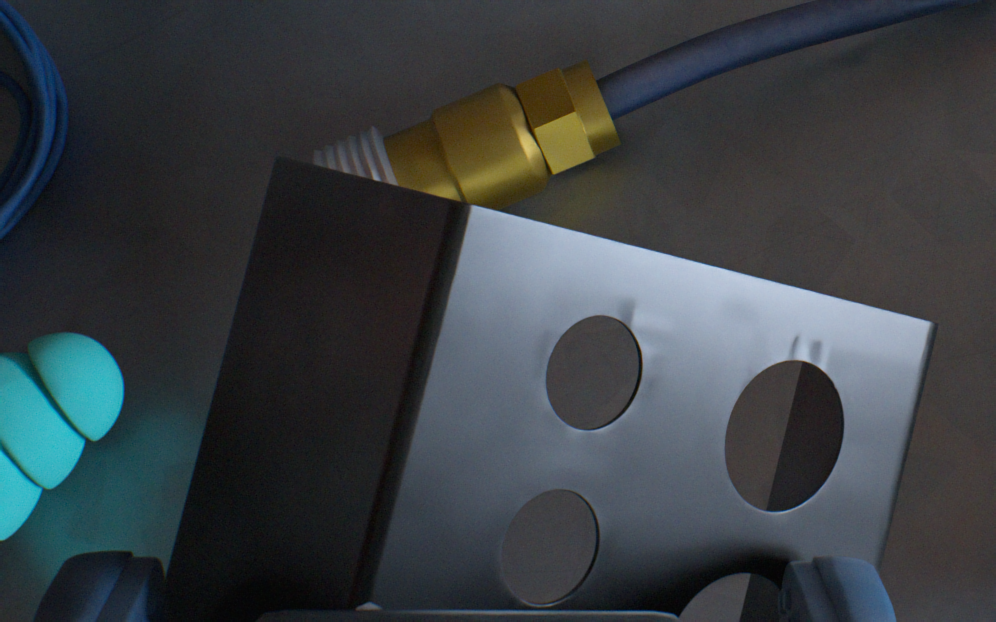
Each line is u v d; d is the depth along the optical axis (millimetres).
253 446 262
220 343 400
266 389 263
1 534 373
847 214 397
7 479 369
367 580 238
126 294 407
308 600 244
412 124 417
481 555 246
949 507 369
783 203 400
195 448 391
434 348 240
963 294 387
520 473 249
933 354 382
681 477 263
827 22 403
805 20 403
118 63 432
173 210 414
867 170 401
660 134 410
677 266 260
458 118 392
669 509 262
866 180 400
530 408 249
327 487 247
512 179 392
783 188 401
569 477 253
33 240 415
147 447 392
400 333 243
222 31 432
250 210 412
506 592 249
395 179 389
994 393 378
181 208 414
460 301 242
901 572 365
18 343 405
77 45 435
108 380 378
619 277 255
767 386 383
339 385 250
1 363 374
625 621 153
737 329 266
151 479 389
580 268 251
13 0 442
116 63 432
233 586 258
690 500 264
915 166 400
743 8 420
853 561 268
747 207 400
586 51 420
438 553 243
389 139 394
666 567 263
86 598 241
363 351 248
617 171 407
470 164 389
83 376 374
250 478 261
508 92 395
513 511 249
